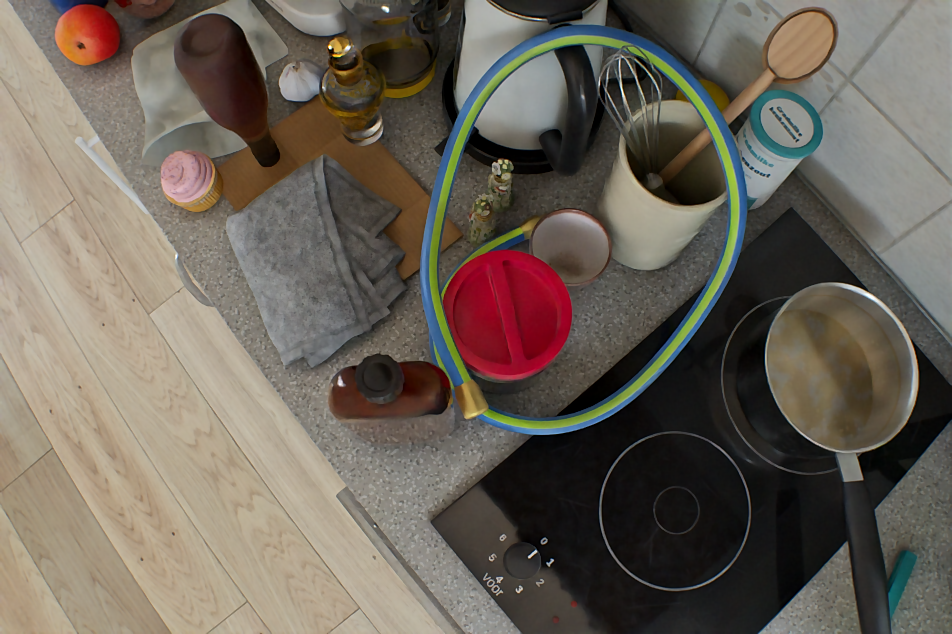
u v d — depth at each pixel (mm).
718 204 558
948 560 624
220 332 1617
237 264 703
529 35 551
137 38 782
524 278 598
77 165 1738
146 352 1604
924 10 480
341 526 1503
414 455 654
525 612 611
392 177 724
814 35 488
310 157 730
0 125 1776
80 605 1447
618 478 643
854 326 660
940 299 662
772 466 645
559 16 526
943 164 557
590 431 654
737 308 686
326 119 743
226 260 704
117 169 1733
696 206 557
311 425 661
